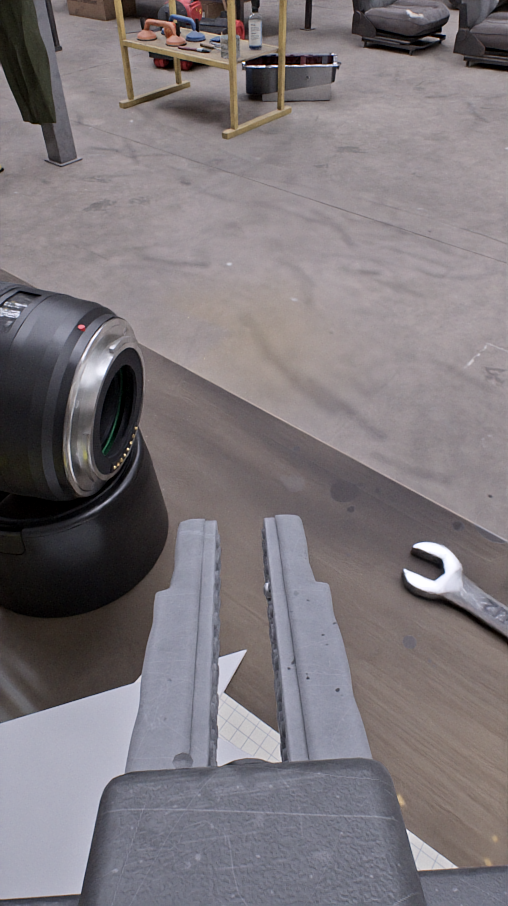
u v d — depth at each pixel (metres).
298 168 2.899
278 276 2.195
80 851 0.193
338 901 0.053
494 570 0.269
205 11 4.595
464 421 1.653
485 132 3.238
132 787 0.064
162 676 0.120
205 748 0.105
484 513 1.429
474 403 1.705
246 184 2.769
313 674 0.119
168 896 0.054
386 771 0.066
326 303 2.068
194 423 0.336
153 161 2.963
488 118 3.395
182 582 0.148
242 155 3.017
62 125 2.833
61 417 0.186
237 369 1.815
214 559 0.158
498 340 1.916
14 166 2.919
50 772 0.209
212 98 3.661
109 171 2.876
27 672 0.237
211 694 0.119
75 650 0.243
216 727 0.124
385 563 0.271
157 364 0.373
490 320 1.994
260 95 3.701
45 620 0.252
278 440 0.327
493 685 0.233
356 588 0.262
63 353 0.187
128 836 0.059
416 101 3.612
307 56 3.643
